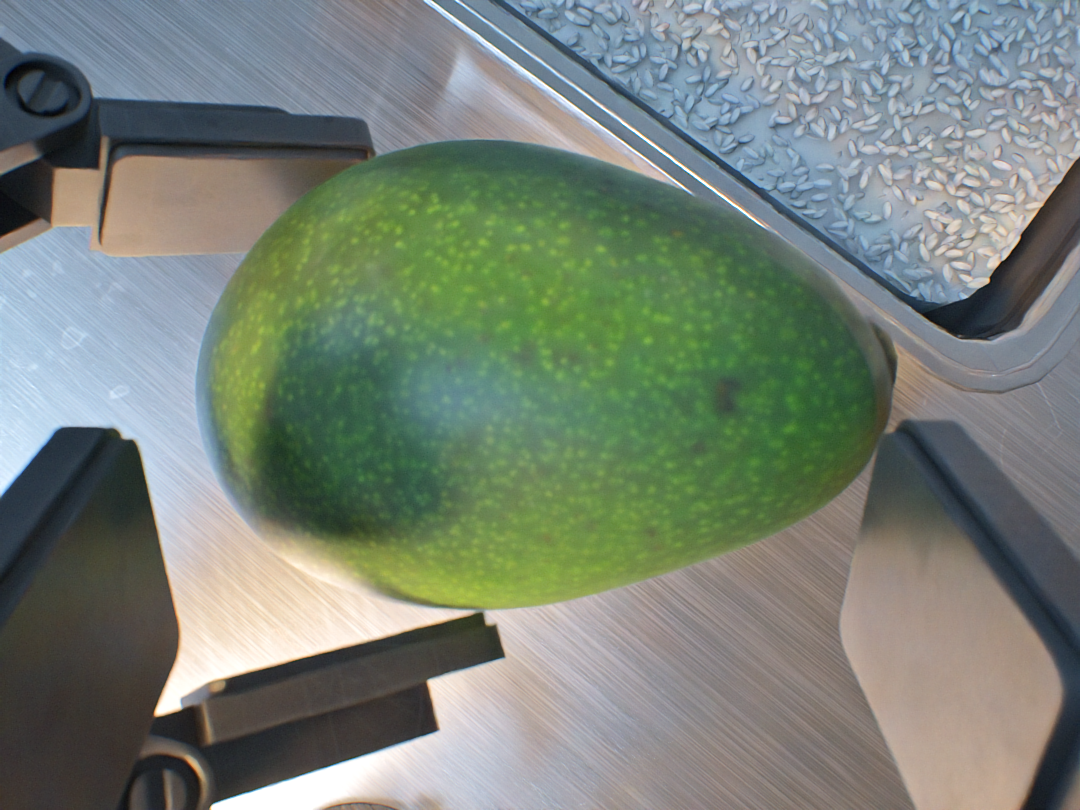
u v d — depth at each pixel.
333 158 0.141
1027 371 0.266
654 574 0.121
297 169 0.140
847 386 0.111
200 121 0.131
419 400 0.107
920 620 0.090
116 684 0.089
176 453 0.328
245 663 0.315
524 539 0.112
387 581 0.121
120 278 0.340
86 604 0.083
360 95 0.353
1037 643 0.070
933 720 0.087
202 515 0.324
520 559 0.114
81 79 0.127
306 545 0.122
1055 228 0.306
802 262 0.117
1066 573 0.075
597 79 0.285
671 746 0.310
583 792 0.307
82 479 0.086
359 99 0.352
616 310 0.107
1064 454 0.327
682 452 0.107
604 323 0.106
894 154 0.307
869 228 0.300
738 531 0.115
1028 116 0.311
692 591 0.319
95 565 0.085
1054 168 0.304
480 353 0.106
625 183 0.119
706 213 0.118
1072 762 0.069
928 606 0.088
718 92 0.313
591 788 0.307
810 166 0.304
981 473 0.088
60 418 0.330
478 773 0.308
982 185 0.307
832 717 0.311
